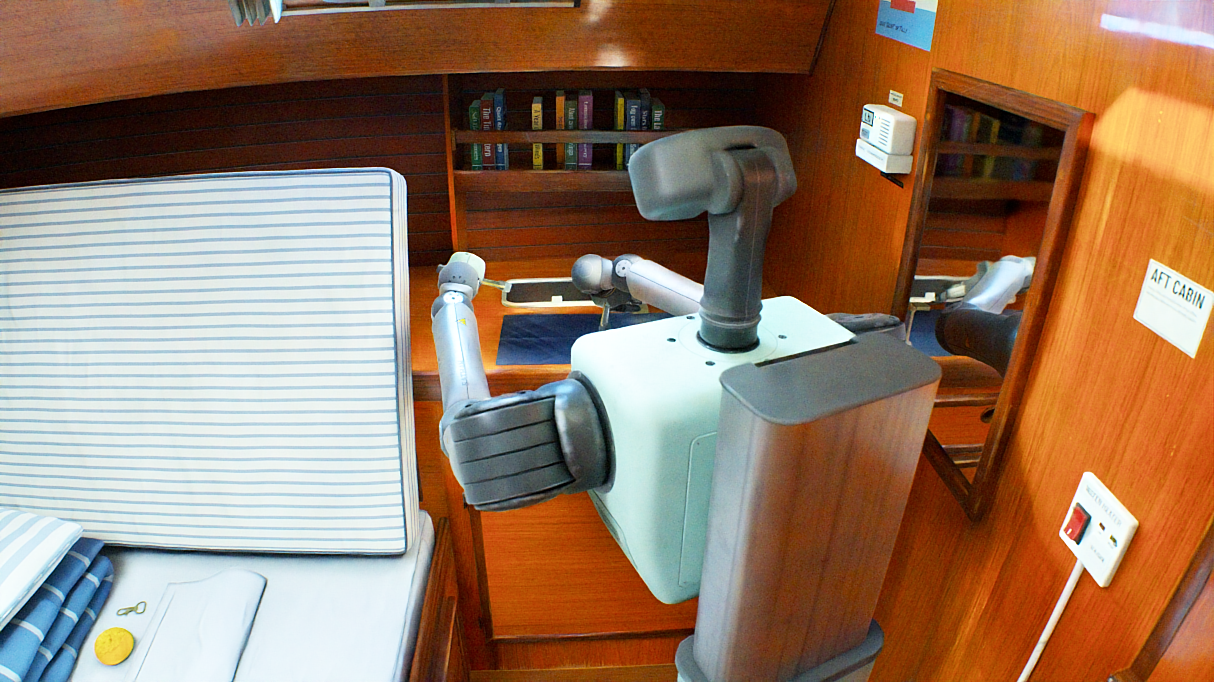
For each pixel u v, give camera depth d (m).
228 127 1.718
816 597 0.668
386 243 1.214
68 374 1.166
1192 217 0.545
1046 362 0.764
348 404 1.223
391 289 1.225
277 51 1.236
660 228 2.055
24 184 1.600
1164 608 0.446
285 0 1.155
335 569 1.299
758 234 0.686
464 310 1.210
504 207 1.947
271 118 1.740
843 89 1.345
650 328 0.781
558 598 1.649
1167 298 0.578
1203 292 0.535
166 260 1.170
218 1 1.115
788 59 1.484
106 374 1.176
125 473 1.195
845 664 0.736
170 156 1.697
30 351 1.157
